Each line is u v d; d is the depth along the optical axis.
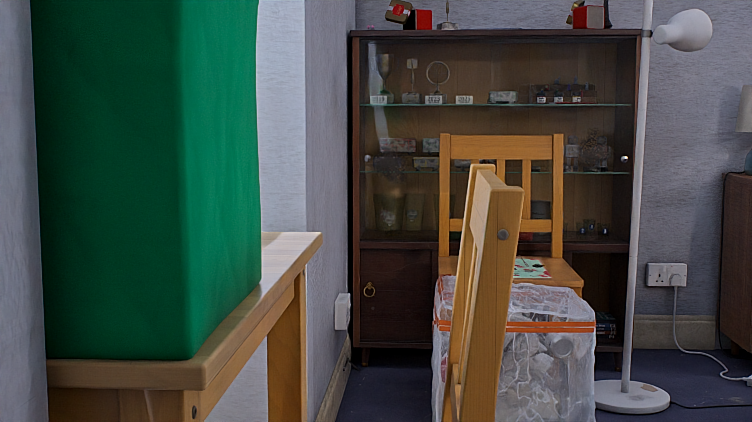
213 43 0.749
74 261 0.679
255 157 0.964
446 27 3.198
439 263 2.799
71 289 0.682
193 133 0.696
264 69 2.048
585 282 3.427
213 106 0.757
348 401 2.831
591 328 2.150
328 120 2.520
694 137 3.365
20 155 0.624
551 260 2.855
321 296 2.388
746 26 3.304
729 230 3.279
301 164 2.068
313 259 2.216
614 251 3.078
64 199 0.675
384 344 3.164
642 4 3.320
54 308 0.685
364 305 3.183
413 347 3.158
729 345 3.448
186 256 0.679
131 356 0.687
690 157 3.374
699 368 3.191
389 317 3.182
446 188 2.921
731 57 3.321
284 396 1.371
